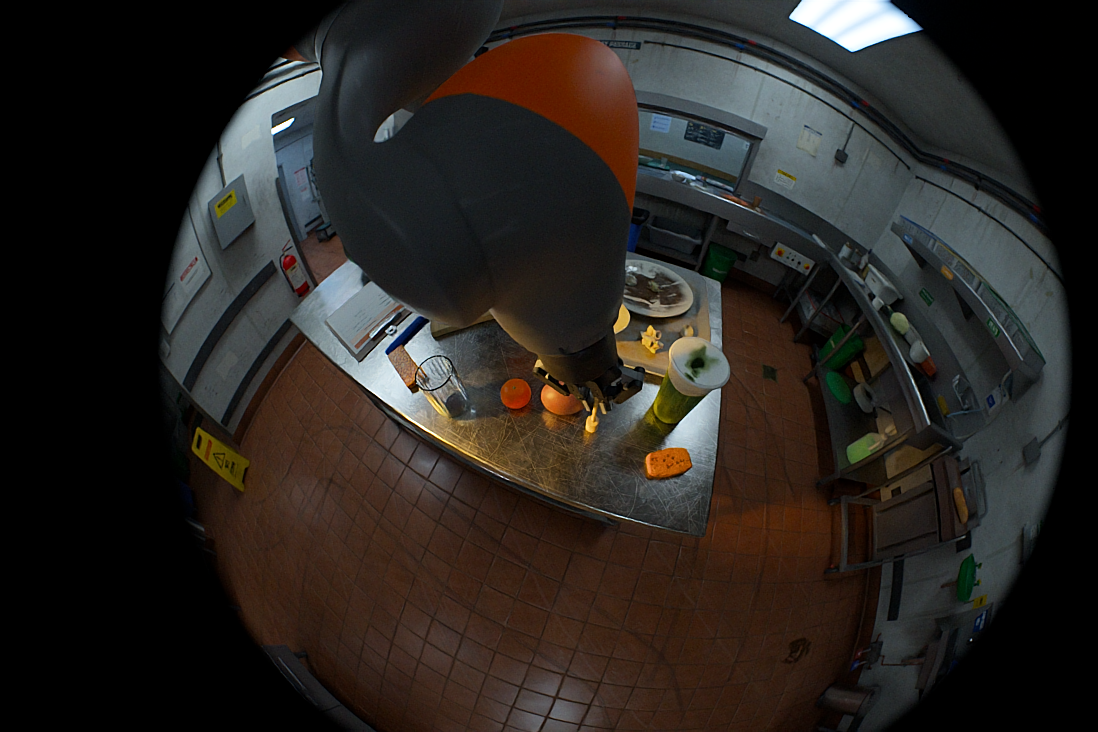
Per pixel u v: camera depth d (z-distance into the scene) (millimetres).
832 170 1432
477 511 1002
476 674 462
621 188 99
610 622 779
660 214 2469
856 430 1353
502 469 357
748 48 811
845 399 1506
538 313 139
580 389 303
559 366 214
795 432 1557
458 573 790
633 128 88
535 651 628
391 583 631
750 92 1207
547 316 143
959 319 691
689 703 460
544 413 429
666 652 685
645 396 483
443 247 65
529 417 419
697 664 632
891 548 757
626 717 405
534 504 1084
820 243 1760
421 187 52
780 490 1277
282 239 694
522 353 498
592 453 400
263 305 693
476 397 422
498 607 737
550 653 634
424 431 367
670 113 1562
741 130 1453
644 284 691
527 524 1018
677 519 351
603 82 61
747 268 2606
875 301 1179
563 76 52
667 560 999
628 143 88
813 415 1678
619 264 148
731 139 2705
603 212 98
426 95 147
